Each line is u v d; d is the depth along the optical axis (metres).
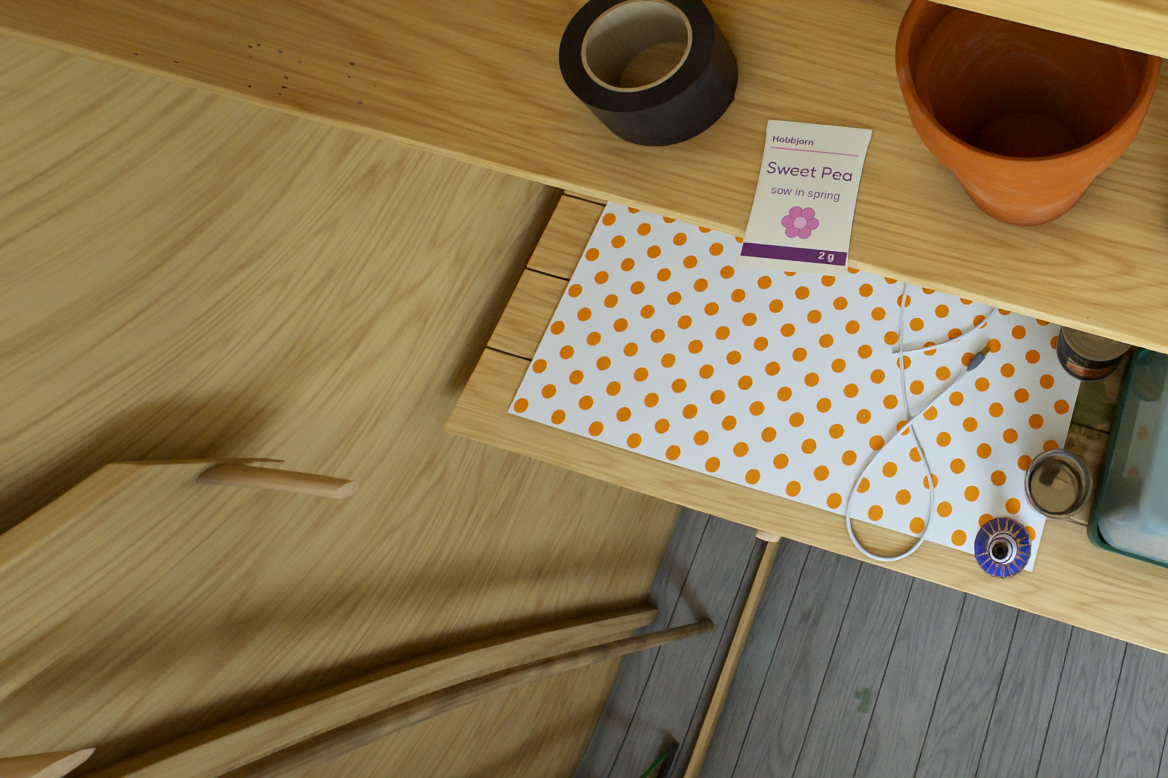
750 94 0.572
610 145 0.558
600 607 1.442
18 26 0.572
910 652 1.601
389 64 0.577
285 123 0.716
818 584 1.641
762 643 1.605
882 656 1.599
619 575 1.483
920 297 0.940
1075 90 0.519
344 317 0.796
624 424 0.891
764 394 0.903
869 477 0.874
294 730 0.896
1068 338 0.806
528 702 1.300
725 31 0.589
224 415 0.748
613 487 1.379
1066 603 0.837
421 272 0.858
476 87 0.573
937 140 0.405
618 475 0.877
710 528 1.675
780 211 0.541
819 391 0.904
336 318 0.790
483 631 1.134
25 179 0.639
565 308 0.934
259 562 0.821
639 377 0.908
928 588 1.640
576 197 0.989
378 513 0.903
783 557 1.658
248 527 0.800
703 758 1.527
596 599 1.420
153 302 0.691
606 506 1.372
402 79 0.574
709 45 0.528
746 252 0.532
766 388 0.905
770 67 0.579
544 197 1.013
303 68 0.574
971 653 1.601
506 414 0.897
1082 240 0.537
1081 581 0.844
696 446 0.884
